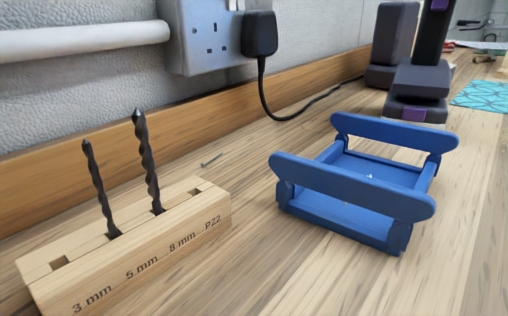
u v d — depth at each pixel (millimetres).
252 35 333
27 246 228
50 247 181
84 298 165
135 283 188
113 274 174
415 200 186
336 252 216
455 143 267
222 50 328
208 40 309
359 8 659
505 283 190
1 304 184
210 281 196
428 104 381
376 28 568
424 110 370
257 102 440
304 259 211
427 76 376
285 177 242
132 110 308
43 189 247
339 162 320
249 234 235
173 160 347
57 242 185
